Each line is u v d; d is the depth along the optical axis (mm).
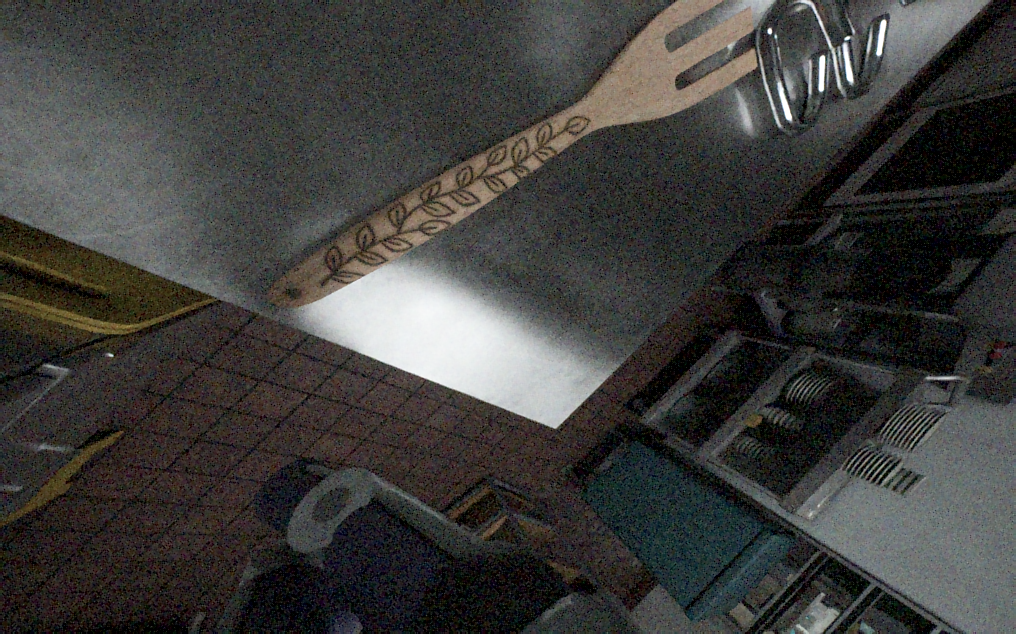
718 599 1083
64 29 82
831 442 1475
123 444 838
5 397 219
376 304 146
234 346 857
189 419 881
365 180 124
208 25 92
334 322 141
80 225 97
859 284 494
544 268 178
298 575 55
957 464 1213
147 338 361
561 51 136
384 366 1071
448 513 1462
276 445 1020
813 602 4714
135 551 964
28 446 354
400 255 132
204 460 943
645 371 1765
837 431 1488
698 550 1192
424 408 1214
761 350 1955
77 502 846
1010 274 365
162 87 93
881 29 206
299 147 112
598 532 2368
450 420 1294
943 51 1754
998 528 1072
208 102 98
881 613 2331
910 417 1121
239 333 851
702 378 1714
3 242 319
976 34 1829
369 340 151
